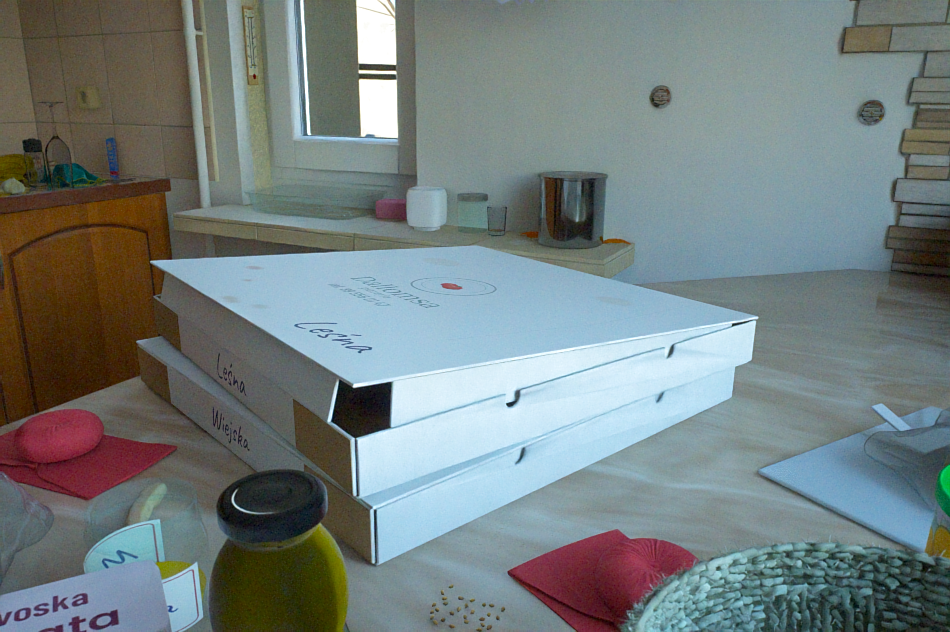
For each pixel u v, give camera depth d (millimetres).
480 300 721
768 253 1447
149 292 2212
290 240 1764
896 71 1276
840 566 310
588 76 1531
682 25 1422
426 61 1701
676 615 302
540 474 591
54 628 330
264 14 2002
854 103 1317
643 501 581
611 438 645
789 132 1378
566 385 585
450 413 519
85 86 2216
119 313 2132
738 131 1420
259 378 591
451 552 516
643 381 643
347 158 1986
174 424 714
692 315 717
